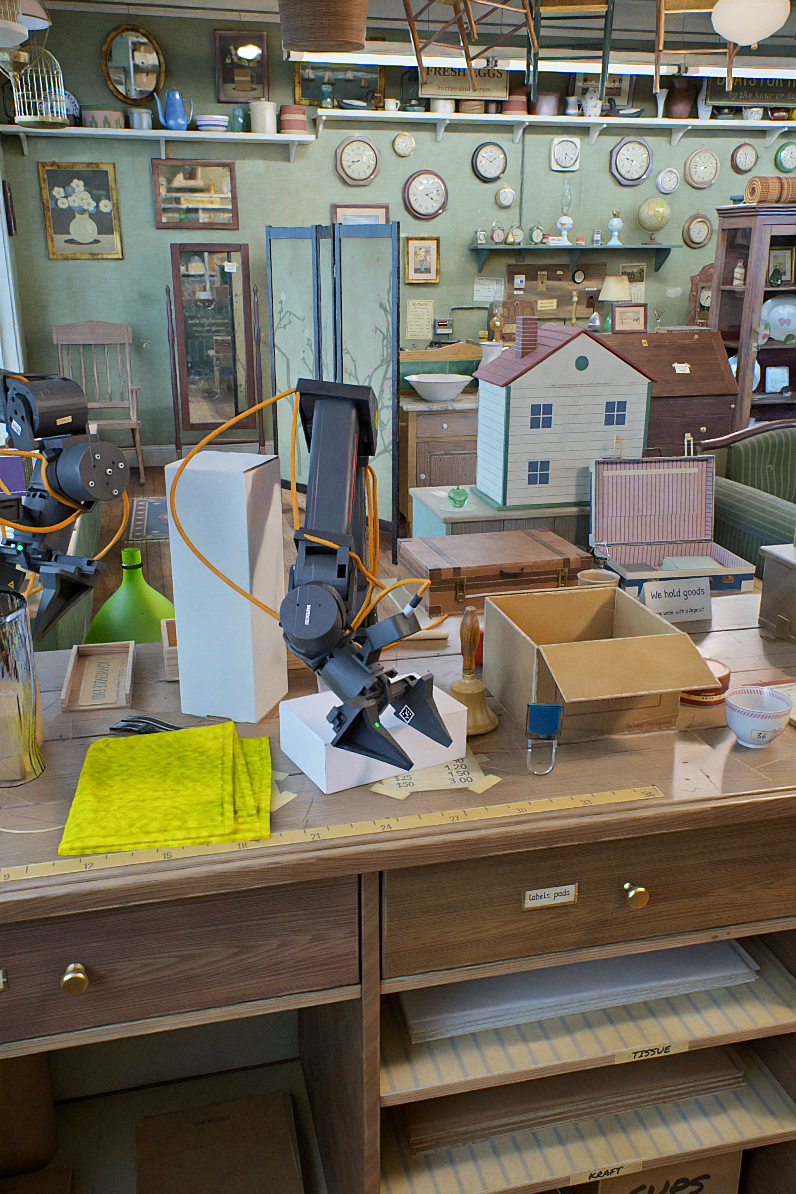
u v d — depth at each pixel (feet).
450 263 25.007
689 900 4.084
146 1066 5.999
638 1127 4.644
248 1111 5.648
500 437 12.053
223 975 3.686
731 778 4.005
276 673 4.586
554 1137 4.589
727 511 12.457
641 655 4.129
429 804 3.810
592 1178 4.443
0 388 3.674
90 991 3.578
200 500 4.172
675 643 4.206
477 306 25.420
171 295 23.750
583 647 4.138
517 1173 4.414
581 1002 4.494
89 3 21.589
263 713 4.490
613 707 4.311
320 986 3.798
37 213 22.606
